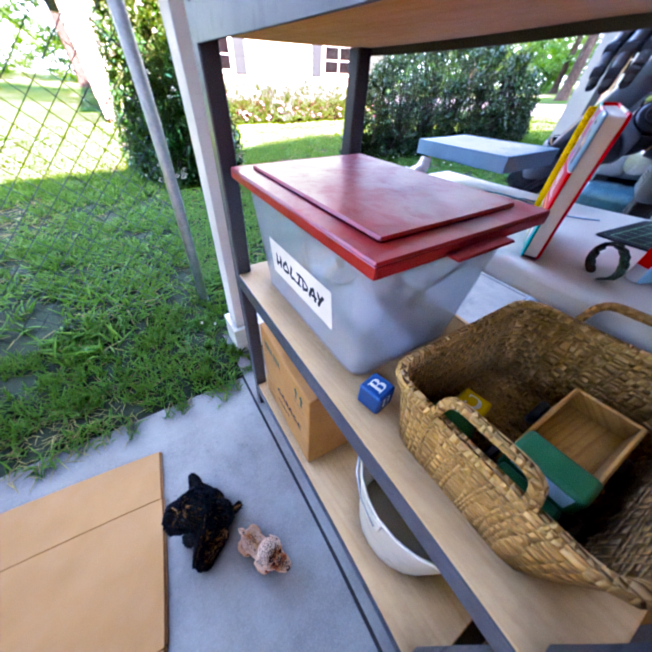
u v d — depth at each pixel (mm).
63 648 641
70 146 4564
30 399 1098
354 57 594
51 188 2897
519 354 479
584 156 406
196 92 726
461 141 798
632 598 196
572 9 284
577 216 670
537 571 266
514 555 280
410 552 466
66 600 693
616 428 371
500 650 281
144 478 889
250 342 900
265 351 883
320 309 493
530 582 297
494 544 303
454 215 367
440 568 327
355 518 730
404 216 360
